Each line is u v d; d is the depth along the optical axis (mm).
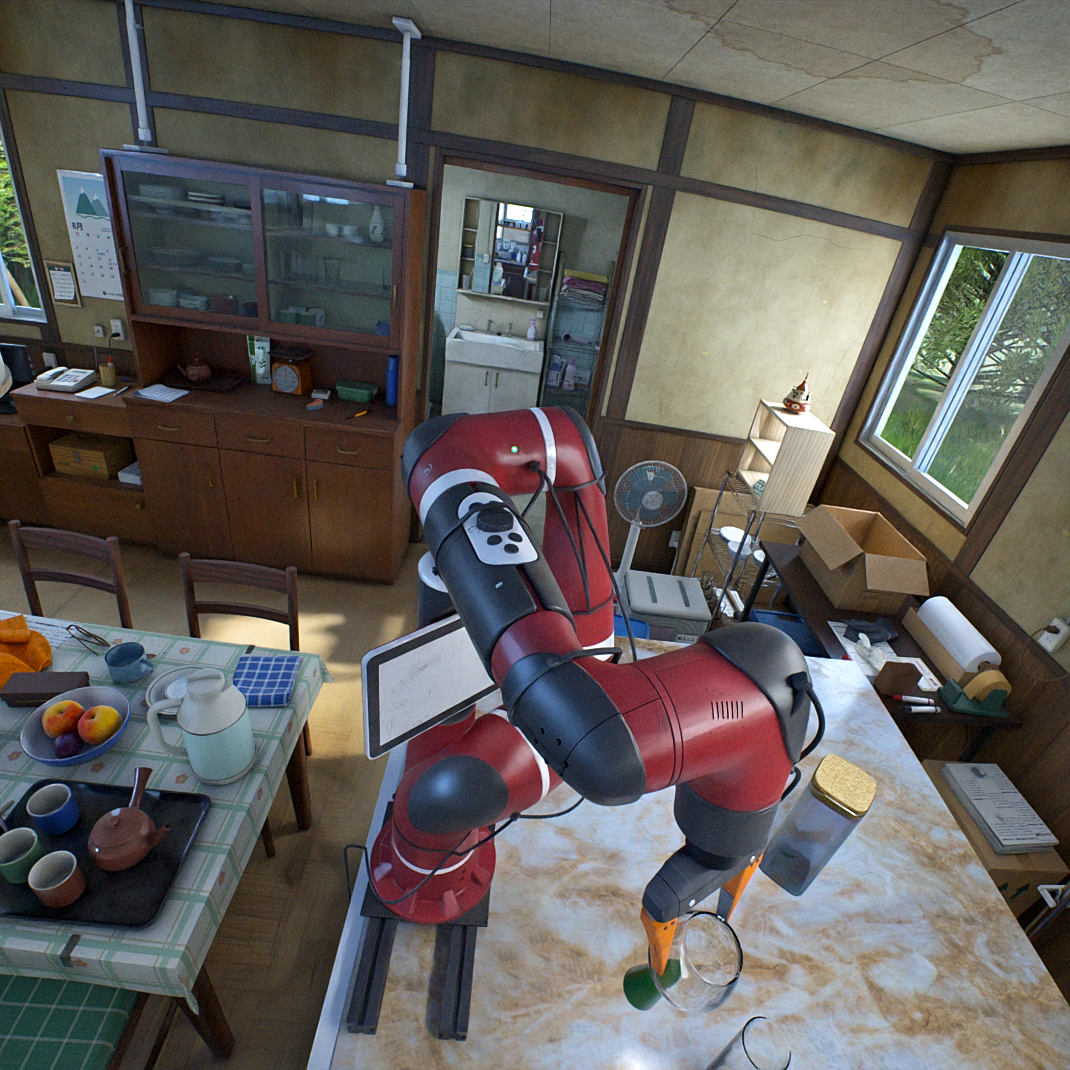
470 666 685
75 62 2192
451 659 651
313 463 2653
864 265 2676
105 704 1275
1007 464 2021
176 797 1142
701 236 2611
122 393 2685
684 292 2741
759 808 406
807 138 2401
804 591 2291
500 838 1029
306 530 2841
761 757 381
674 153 2429
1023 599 1891
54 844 1021
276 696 1403
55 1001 996
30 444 2667
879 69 1585
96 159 2380
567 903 947
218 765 1160
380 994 757
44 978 1022
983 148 2182
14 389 2707
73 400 2535
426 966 830
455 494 521
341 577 3042
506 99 2321
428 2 1758
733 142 2411
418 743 729
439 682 655
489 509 488
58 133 2321
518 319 4879
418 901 859
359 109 2326
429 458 586
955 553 2230
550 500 737
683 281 2715
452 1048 747
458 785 675
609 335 2940
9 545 2799
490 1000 805
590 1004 820
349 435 2585
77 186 2427
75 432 2876
